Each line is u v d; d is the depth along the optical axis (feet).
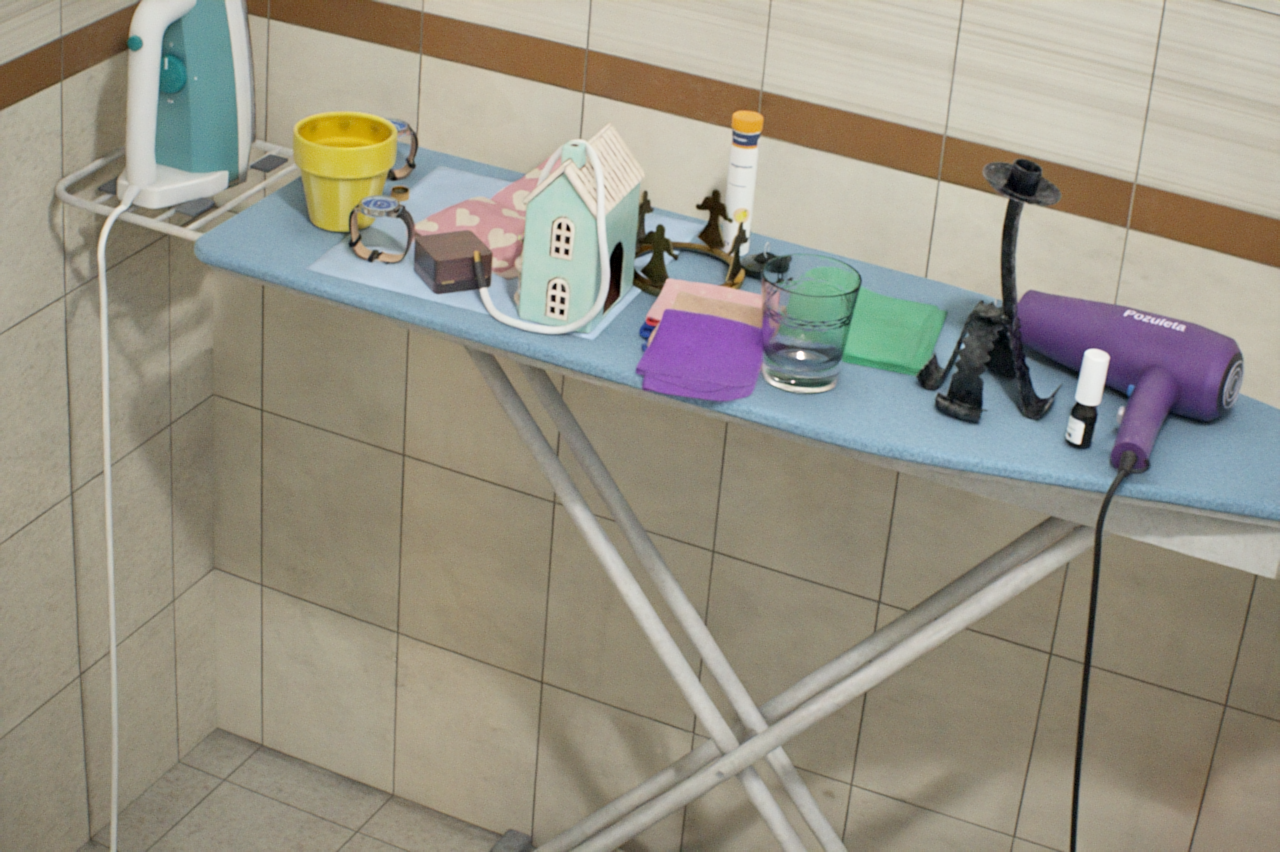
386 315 7.604
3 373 8.469
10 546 8.772
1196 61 7.596
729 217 7.979
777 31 8.188
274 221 8.063
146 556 9.689
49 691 9.252
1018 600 8.616
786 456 8.804
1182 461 7.071
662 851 9.761
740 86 8.322
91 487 9.188
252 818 10.042
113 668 8.869
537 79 8.652
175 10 7.995
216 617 10.333
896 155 8.170
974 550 8.617
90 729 9.603
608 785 9.748
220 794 10.167
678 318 7.417
